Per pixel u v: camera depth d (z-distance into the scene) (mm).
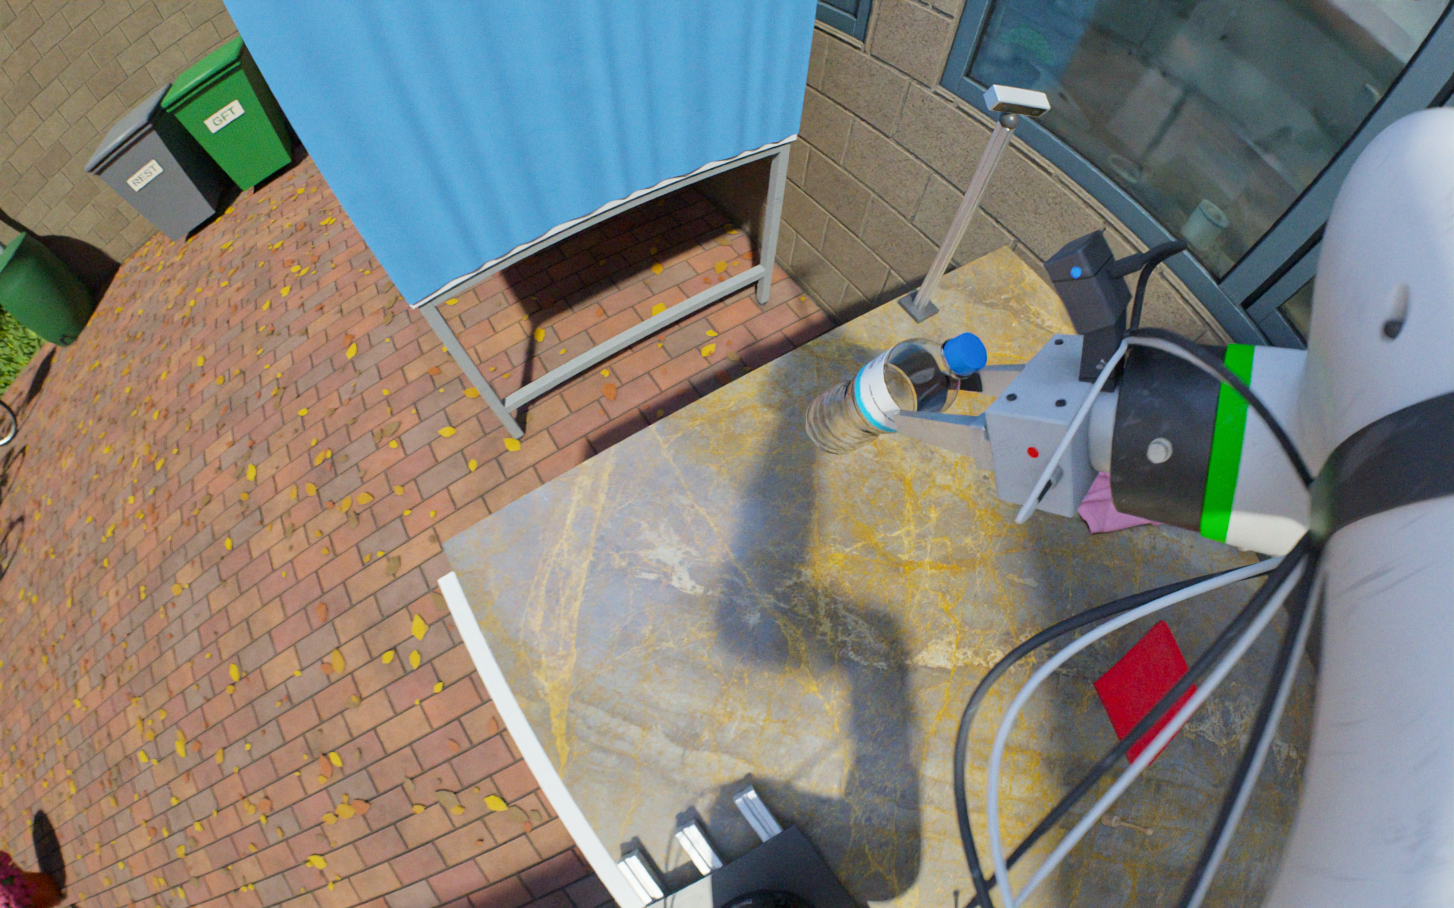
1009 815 581
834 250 1714
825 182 1533
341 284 2086
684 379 1864
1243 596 696
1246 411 152
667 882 554
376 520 1627
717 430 820
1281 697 87
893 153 1220
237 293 2111
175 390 1858
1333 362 77
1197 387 174
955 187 1122
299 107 539
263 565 1534
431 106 693
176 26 1492
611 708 652
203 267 2237
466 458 1732
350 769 1277
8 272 1309
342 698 1370
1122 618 145
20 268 1396
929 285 854
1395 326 51
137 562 1489
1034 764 610
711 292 1753
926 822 585
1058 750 616
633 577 726
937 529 758
